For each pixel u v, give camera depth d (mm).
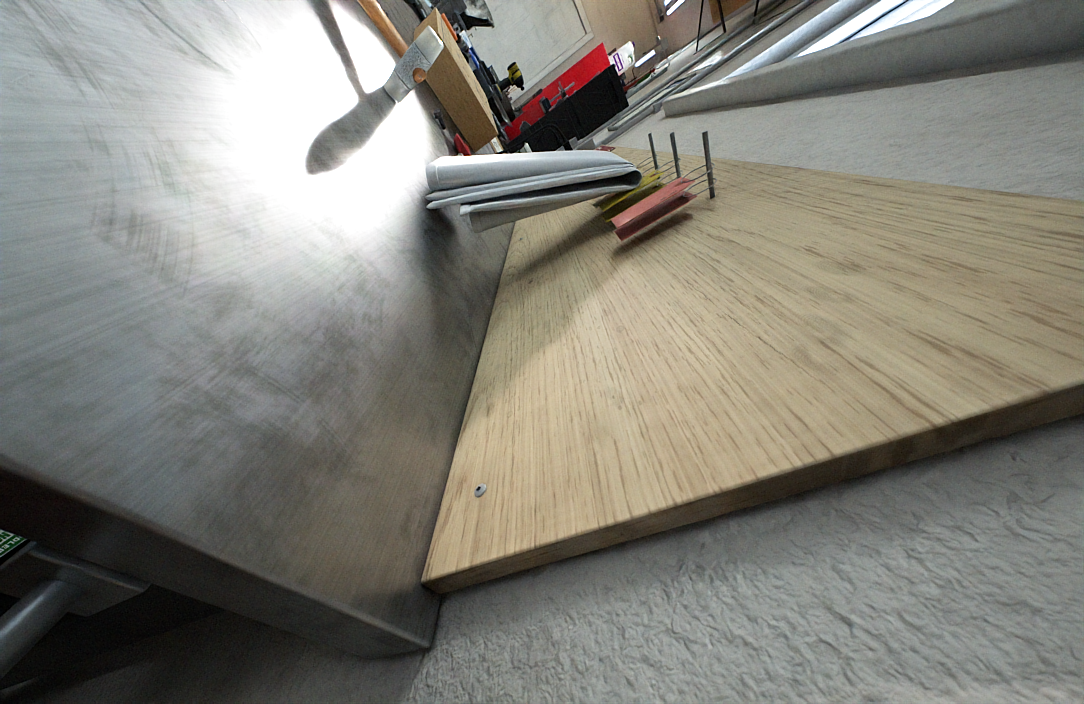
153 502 95
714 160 362
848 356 124
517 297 386
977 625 81
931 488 103
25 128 106
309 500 131
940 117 237
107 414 94
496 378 266
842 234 173
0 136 100
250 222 163
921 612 87
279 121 214
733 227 237
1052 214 122
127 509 90
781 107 437
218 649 242
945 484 102
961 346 107
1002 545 88
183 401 110
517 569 147
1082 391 87
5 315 86
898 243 150
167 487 98
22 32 116
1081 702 68
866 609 93
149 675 266
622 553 138
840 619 94
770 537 116
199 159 153
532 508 153
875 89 325
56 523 91
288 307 160
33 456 81
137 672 280
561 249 431
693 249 246
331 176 237
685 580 120
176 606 199
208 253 138
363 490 153
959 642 81
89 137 120
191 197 142
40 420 84
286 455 131
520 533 146
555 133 1694
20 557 98
